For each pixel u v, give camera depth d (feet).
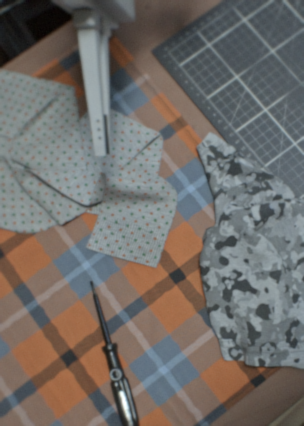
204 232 1.666
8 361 1.634
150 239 1.689
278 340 1.577
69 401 1.605
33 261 1.694
